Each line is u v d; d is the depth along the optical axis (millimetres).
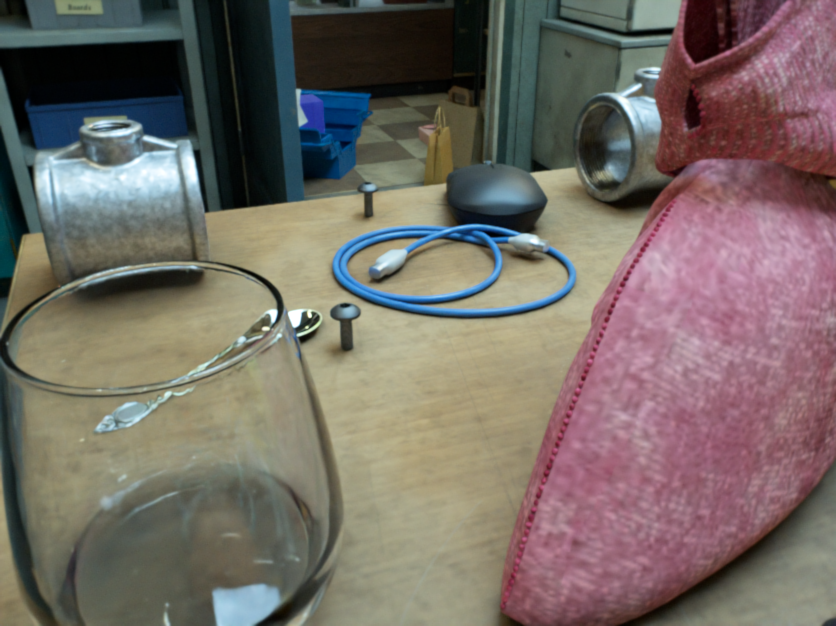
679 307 203
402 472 276
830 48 212
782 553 242
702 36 249
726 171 225
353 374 334
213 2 2387
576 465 202
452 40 4272
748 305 207
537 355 348
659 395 201
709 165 226
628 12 2383
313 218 499
